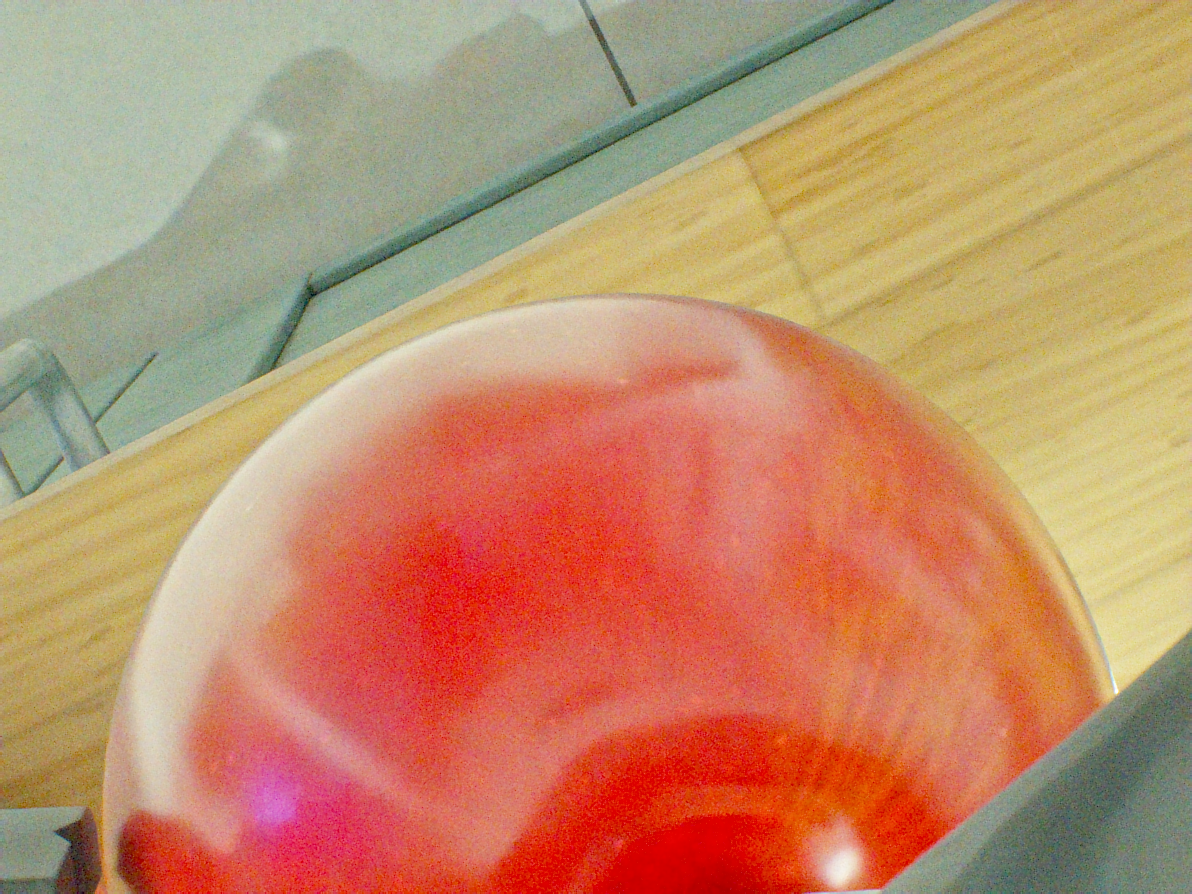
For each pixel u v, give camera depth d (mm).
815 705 226
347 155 1423
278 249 1426
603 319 252
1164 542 589
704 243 580
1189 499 588
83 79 1415
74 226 1422
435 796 225
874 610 230
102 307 1427
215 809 235
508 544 230
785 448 236
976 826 91
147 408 1017
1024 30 578
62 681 585
